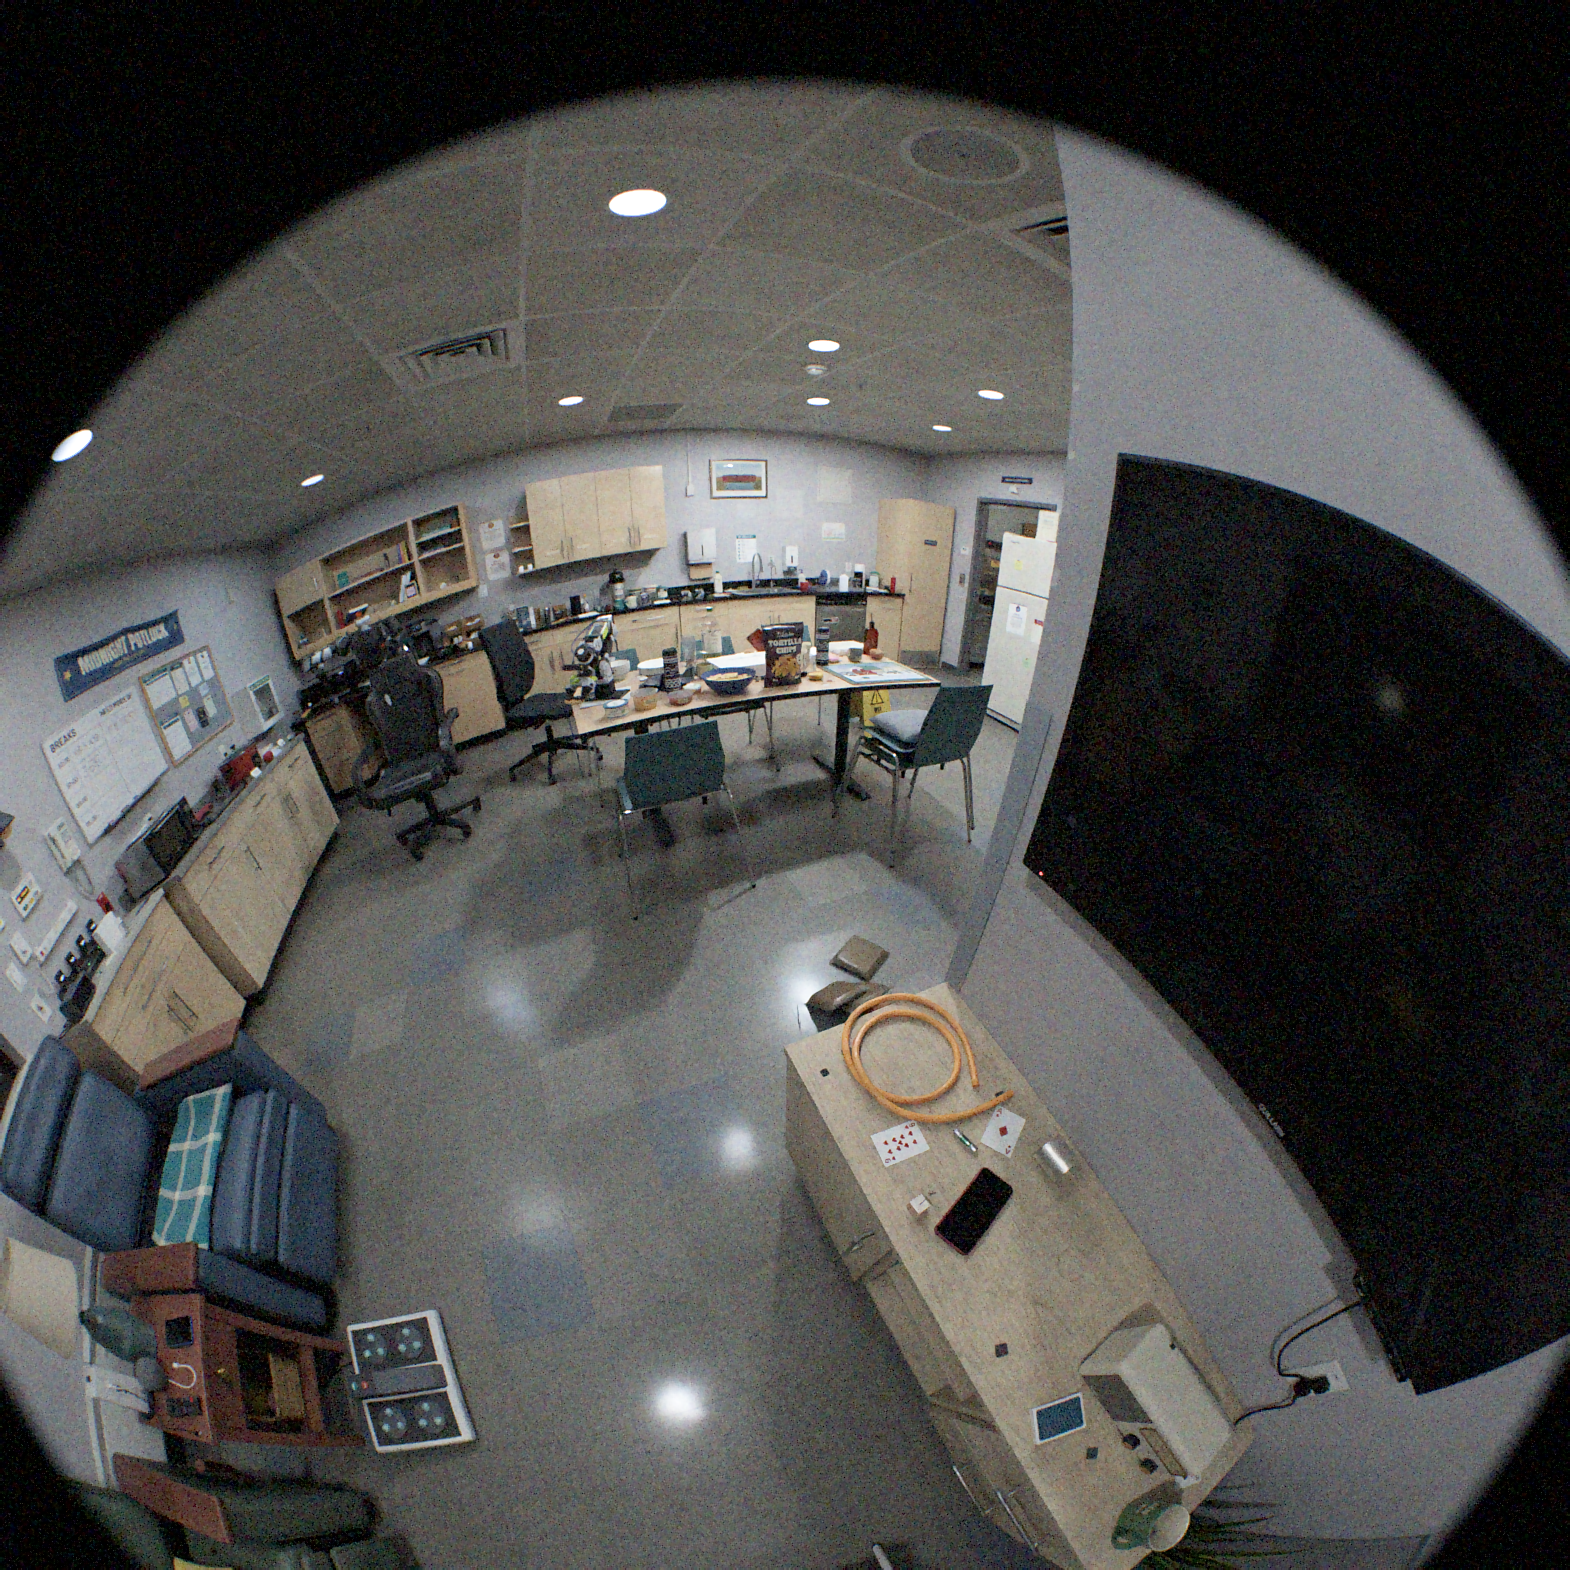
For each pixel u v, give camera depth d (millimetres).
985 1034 964
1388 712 150
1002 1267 652
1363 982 237
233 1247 631
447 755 2194
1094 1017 687
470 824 2752
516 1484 685
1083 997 700
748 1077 1579
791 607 4059
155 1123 738
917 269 490
